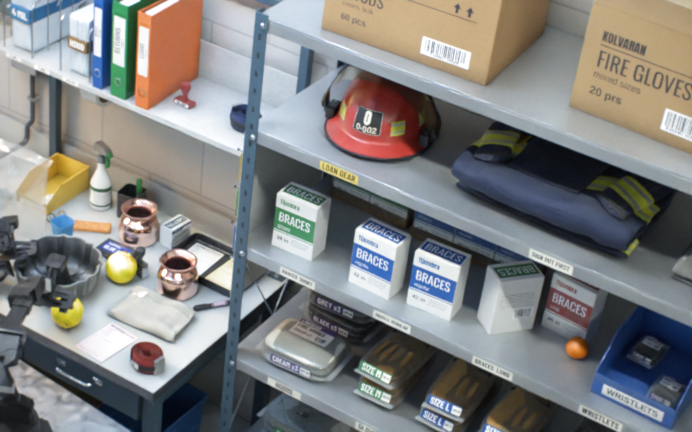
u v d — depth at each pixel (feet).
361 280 11.573
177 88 13.092
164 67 12.724
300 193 11.726
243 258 11.958
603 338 11.413
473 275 11.959
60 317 12.572
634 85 9.691
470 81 10.216
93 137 14.729
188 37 12.940
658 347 11.200
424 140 11.244
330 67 12.648
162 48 12.568
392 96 11.039
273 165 12.055
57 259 12.193
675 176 9.424
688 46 9.340
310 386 12.367
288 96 12.913
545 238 10.406
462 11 9.990
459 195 10.783
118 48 12.579
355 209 12.630
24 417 11.755
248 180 11.533
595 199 10.203
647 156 9.564
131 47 12.589
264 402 14.731
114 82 12.794
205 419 15.122
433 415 11.970
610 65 9.736
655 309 9.965
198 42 13.152
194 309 13.161
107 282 13.418
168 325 12.777
